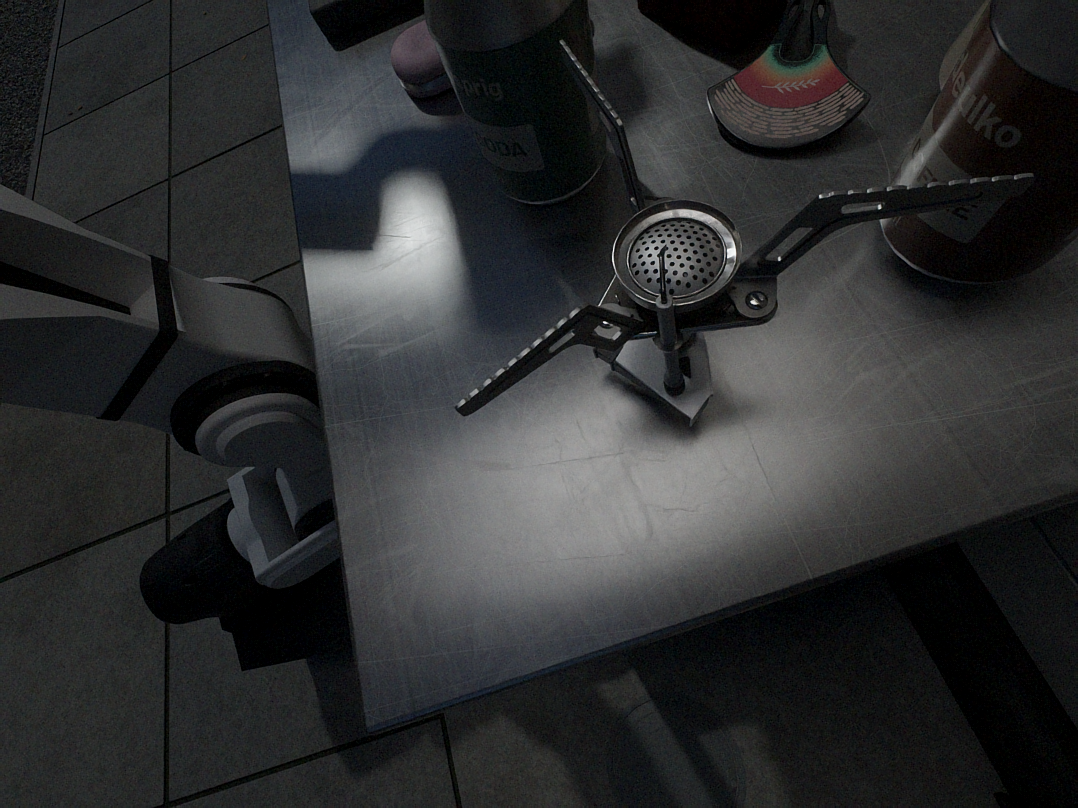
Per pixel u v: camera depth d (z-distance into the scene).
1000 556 0.541
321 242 0.313
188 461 1.285
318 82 0.373
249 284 0.564
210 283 0.497
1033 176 0.116
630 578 0.205
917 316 0.215
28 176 1.955
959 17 0.263
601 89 0.304
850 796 0.769
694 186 0.264
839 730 0.799
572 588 0.208
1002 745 0.696
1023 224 0.170
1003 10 0.141
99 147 1.904
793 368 0.219
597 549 0.211
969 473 0.190
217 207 1.617
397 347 0.272
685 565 0.202
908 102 0.252
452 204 0.299
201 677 1.075
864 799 0.764
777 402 0.216
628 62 0.307
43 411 1.472
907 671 0.805
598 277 0.258
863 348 0.215
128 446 1.350
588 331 0.143
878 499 0.194
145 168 1.786
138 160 1.814
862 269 0.228
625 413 0.229
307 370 0.518
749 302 0.160
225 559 0.767
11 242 0.384
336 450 0.258
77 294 0.430
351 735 0.965
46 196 1.870
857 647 0.831
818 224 0.139
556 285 0.262
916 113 0.249
